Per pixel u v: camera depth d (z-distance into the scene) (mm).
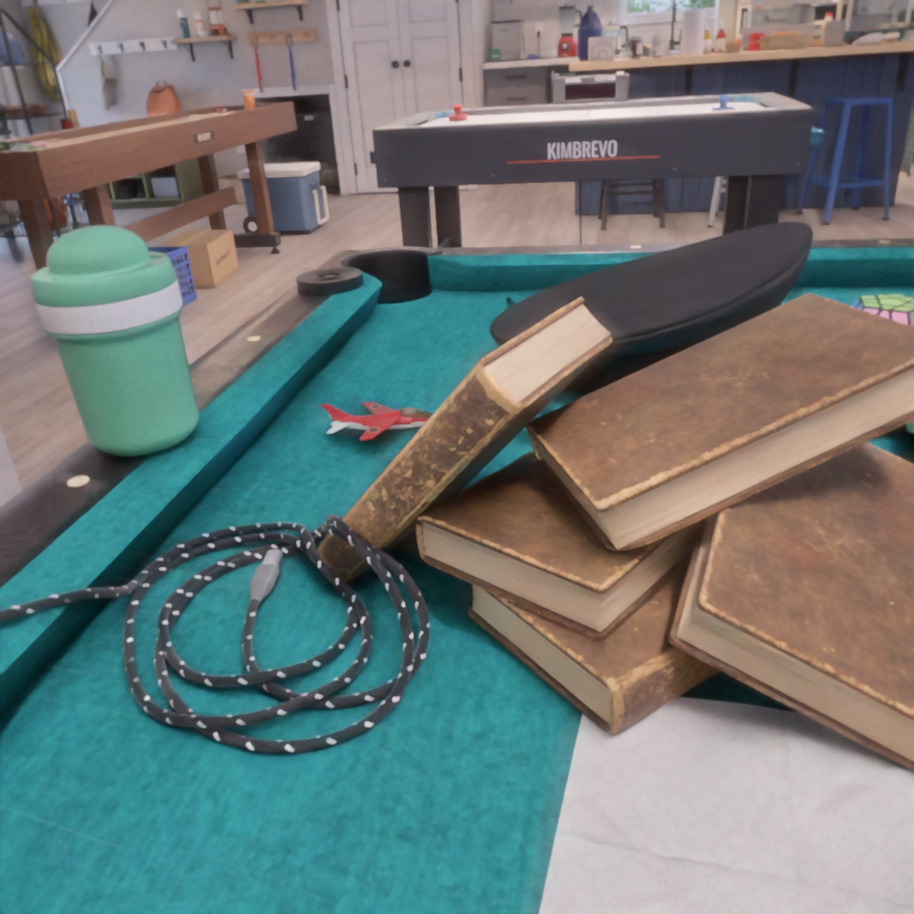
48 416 2788
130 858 324
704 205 5286
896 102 4845
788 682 340
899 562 385
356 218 5835
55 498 517
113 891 312
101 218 3282
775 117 2574
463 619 448
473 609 447
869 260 936
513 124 2717
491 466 609
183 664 418
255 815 339
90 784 359
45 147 3093
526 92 6678
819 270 957
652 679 362
